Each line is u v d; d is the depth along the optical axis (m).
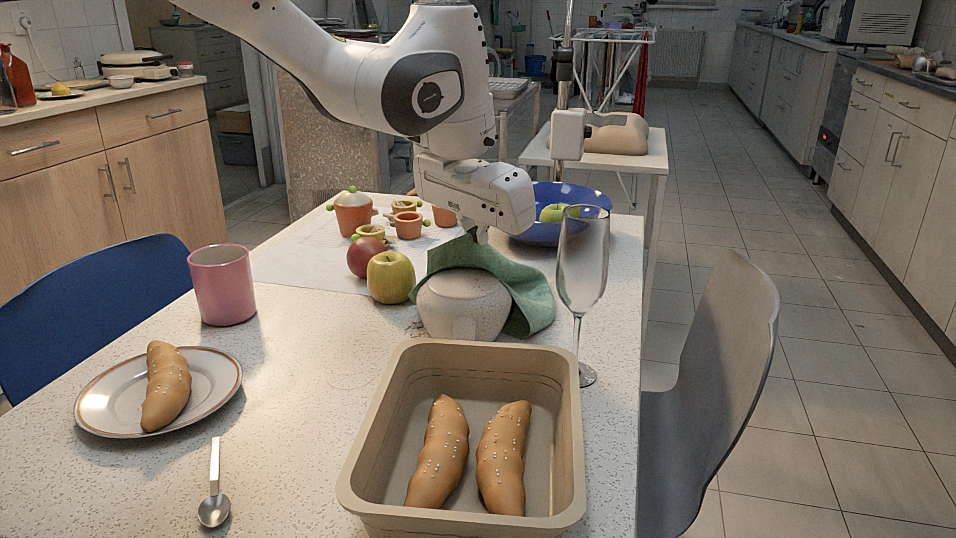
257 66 3.749
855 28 3.911
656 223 1.869
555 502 0.572
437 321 0.790
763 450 1.748
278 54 0.647
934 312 2.247
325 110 0.727
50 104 1.950
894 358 2.197
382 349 0.820
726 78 8.176
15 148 1.834
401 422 0.657
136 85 2.334
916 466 1.688
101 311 0.987
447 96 0.674
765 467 1.685
